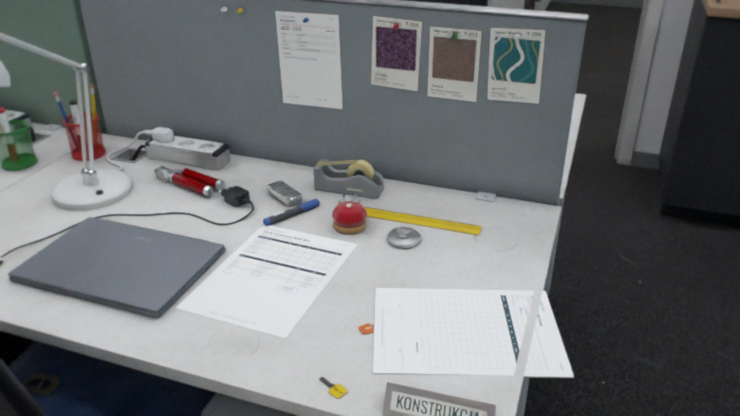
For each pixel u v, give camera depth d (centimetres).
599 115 386.0
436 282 118.4
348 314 110.7
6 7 169.3
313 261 124.3
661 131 315.9
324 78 147.7
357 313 110.9
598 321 223.6
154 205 143.3
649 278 244.9
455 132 143.1
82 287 114.4
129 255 123.1
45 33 168.9
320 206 142.6
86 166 146.4
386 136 149.3
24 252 127.3
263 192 148.3
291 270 121.7
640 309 229.0
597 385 197.6
